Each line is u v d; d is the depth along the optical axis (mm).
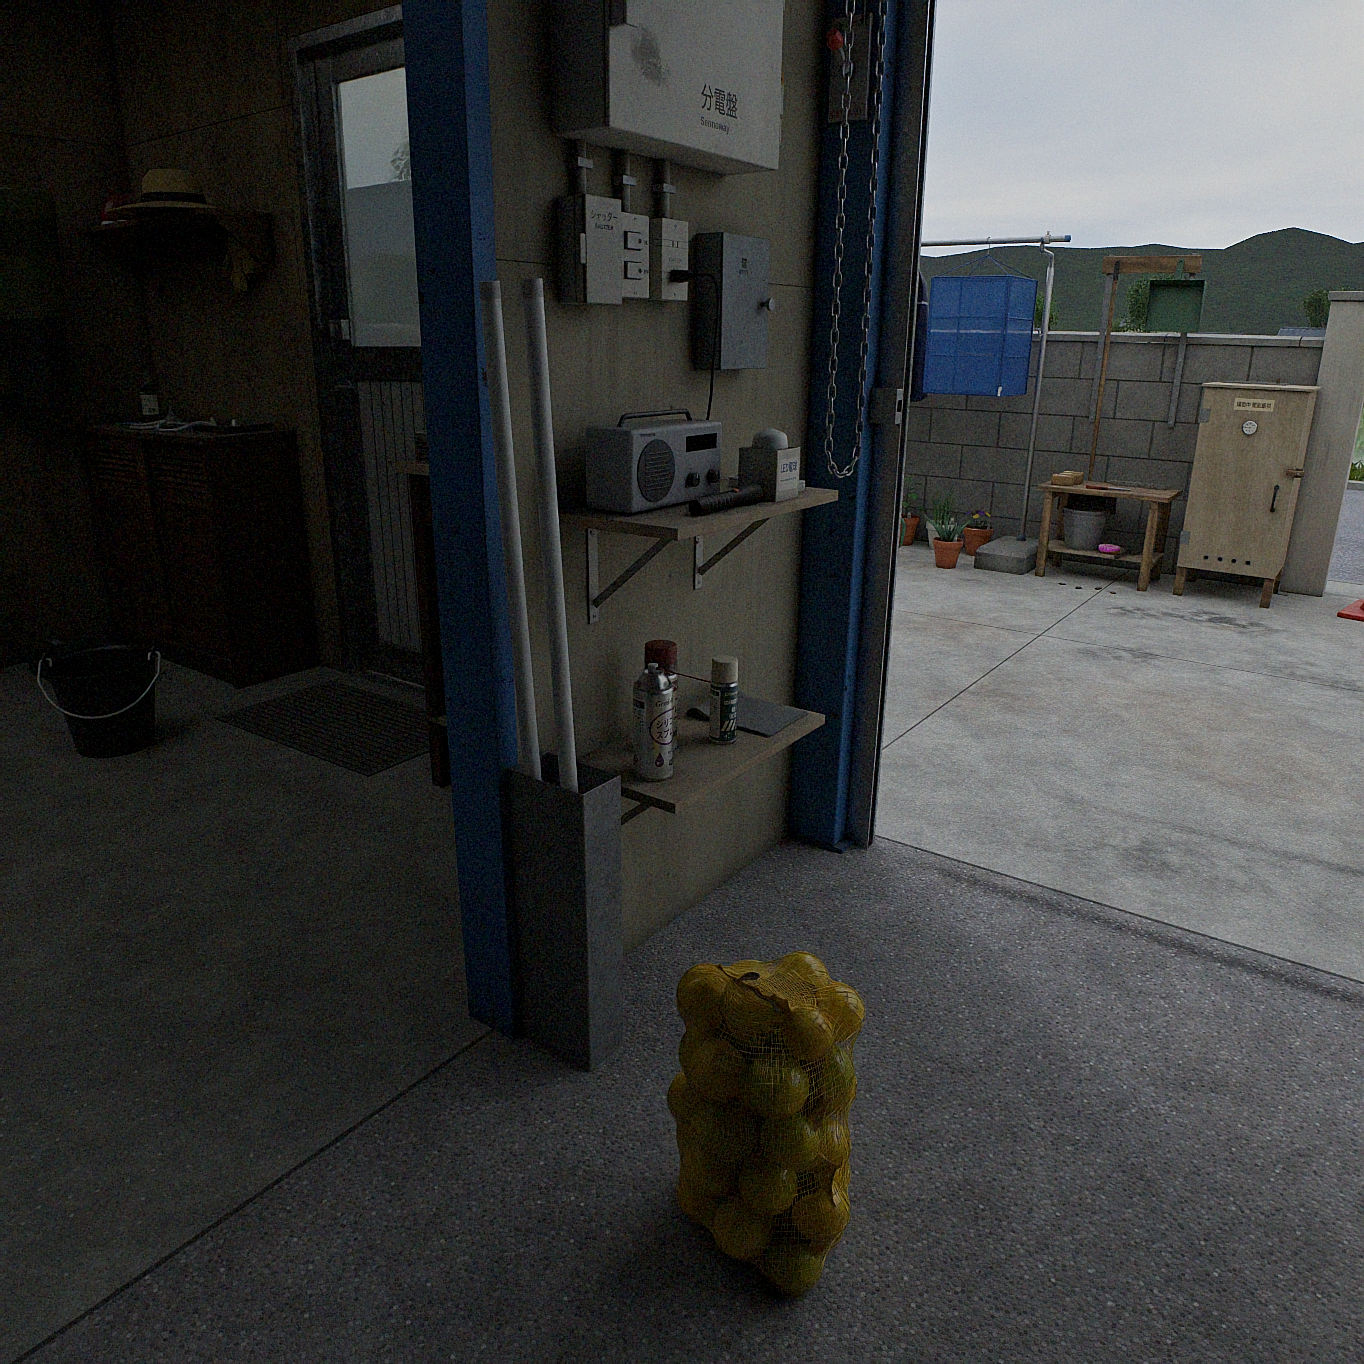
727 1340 1174
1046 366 5243
